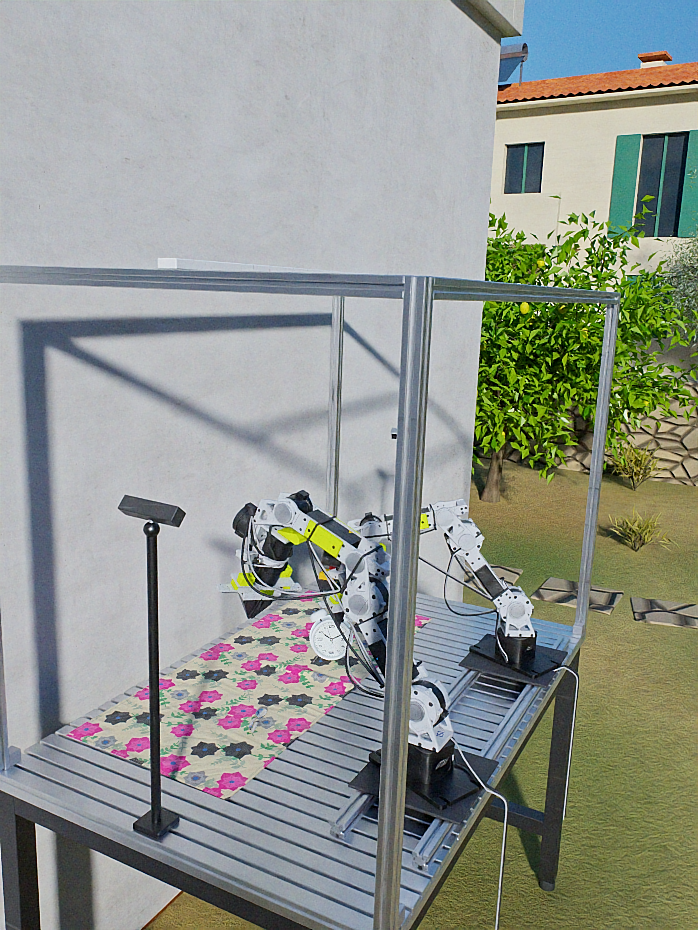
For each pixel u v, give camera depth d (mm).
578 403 6766
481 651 2143
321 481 2958
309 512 1638
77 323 1848
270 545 1660
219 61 2162
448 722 1602
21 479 1766
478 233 4056
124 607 2111
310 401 2814
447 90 3495
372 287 1062
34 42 1652
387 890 1209
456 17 3479
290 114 2483
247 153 2320
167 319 2113
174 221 2088
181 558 2295
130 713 1859
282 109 2443
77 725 1802
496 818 2617
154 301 2062
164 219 2055
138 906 2328
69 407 1860
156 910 2407
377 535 2011
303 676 2061
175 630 2313
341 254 2871
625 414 6321
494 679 2096
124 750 1711
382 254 3153
